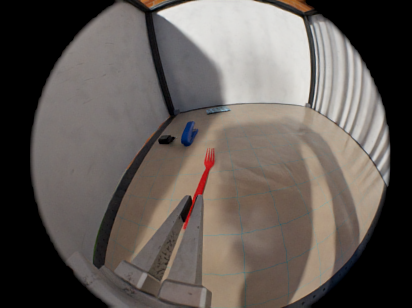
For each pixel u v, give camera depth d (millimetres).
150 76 445
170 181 242
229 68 529
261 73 525
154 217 170
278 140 291
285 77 500
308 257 54
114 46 115
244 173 225
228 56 467
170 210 181
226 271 86
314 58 253
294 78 487
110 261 64
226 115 517
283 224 121
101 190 184
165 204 193
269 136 317
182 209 79
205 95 674
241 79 577
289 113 468
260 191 183
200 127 450
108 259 66
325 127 313
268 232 120
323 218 89
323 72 264
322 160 186
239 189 197
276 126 358
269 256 88
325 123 347
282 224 122
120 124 289
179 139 398
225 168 246
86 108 125
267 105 610
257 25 241
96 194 160
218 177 230
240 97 675
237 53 444
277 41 302
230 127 404
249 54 434
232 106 649
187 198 97
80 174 117
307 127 331
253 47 392
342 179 113
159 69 478
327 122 356
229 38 366
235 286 61
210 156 289
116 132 272
